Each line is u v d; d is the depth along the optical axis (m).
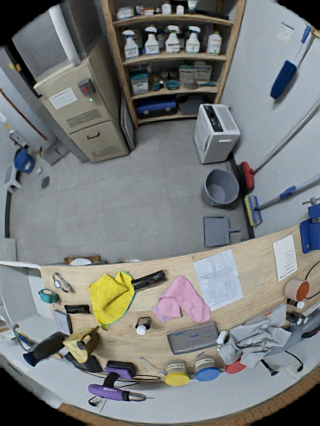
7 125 0.671
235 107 1.095
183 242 1.347
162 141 1.564
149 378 0.342
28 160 1.411
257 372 0.264
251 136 1.015
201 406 0.161
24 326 0.450
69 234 1.370
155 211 1.408
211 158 1.380
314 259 0.434
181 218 1.392
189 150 1.536
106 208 1.421
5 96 0.401
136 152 1.541
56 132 0.969
